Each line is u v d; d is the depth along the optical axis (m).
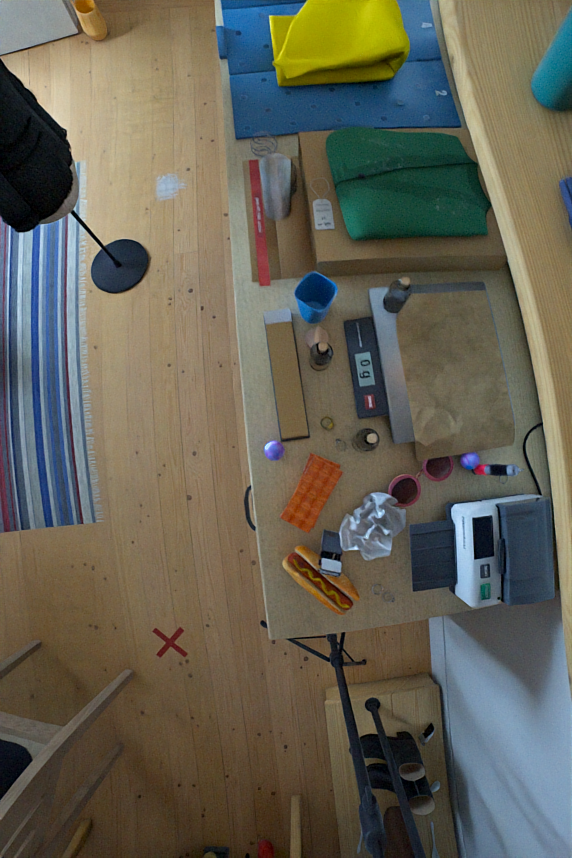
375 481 0.703
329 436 0.712
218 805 1.403
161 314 1.652
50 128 0.923
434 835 1.279
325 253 0.682
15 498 1.550
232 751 1.432
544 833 0.786
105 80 1.819
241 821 1.396
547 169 0.311
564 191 0.298
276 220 0.760
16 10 1.708
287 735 1.442
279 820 1.397
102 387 1.613
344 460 0.707
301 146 0.712
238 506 1.559
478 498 0.699
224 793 1.409
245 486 1.568
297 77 0.780
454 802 1.299
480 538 0.588
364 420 0.715
